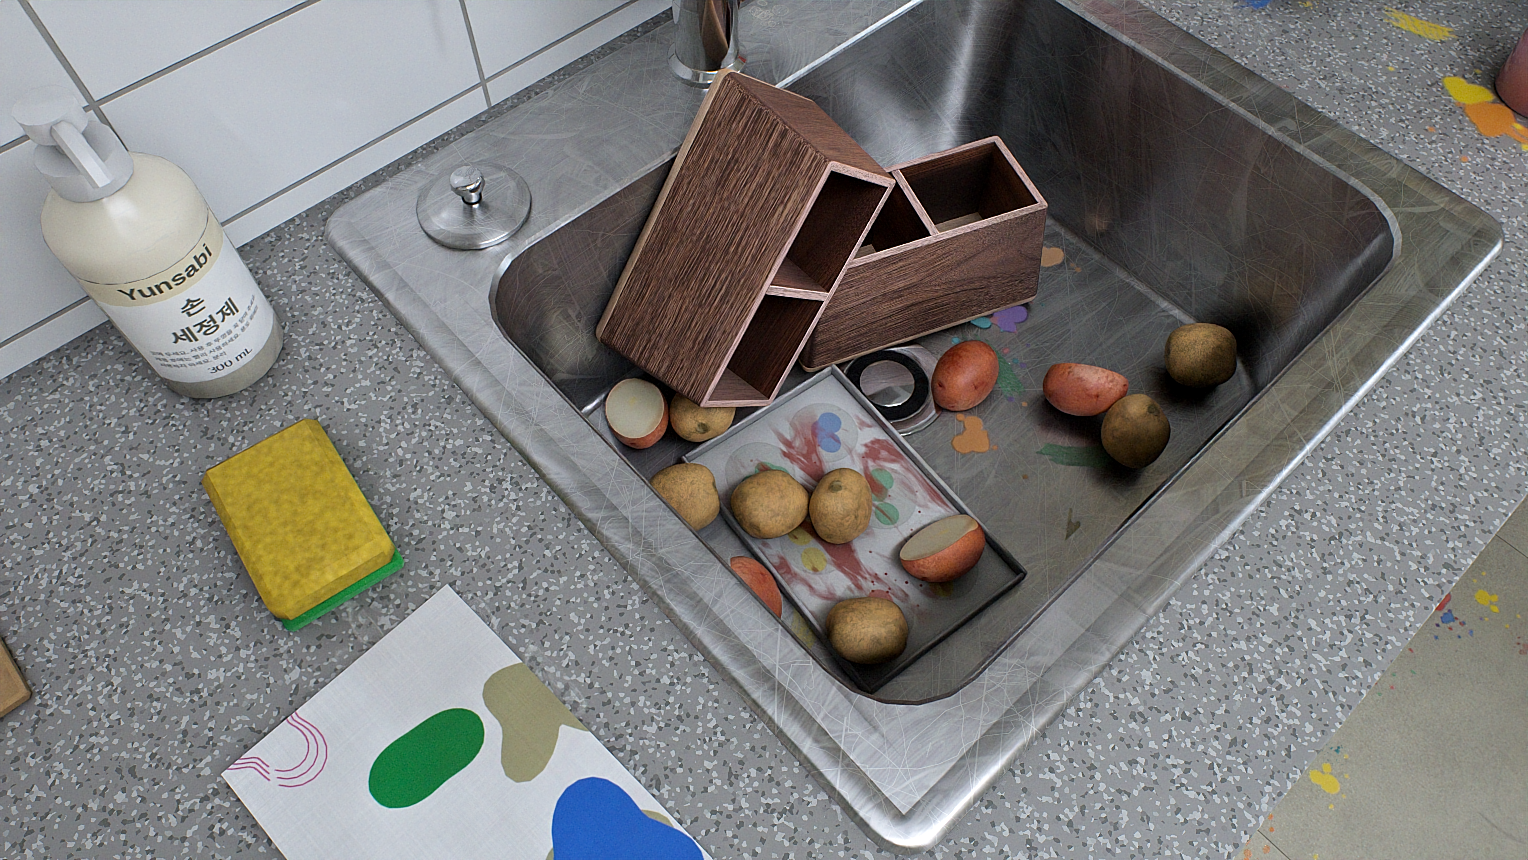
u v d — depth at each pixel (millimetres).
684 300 664
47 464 542
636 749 471
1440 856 1285
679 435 727
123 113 520
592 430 554
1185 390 780
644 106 681
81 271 472
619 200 653
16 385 566
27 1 459
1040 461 747
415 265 610
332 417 559
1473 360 589
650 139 666
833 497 671
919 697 658
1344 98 698
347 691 481
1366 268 661
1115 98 755
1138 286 829
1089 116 780
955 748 471
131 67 508
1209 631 504
